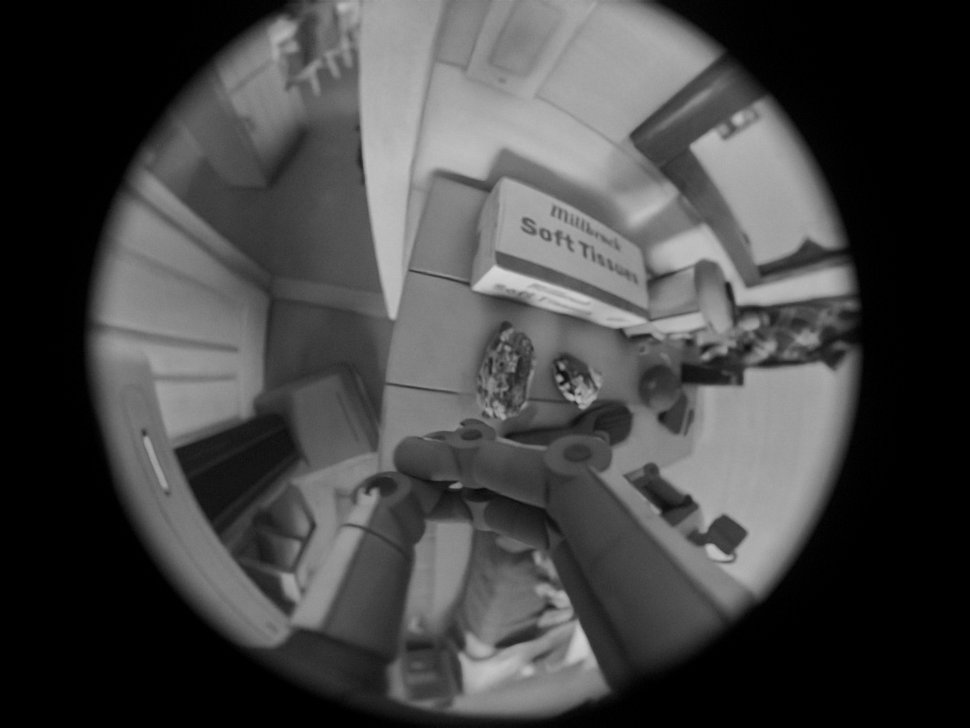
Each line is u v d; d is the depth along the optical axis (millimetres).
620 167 196
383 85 122
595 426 260
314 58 757
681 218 234
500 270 184
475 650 634
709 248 264
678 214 229
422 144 214
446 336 231
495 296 246
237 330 707
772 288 261
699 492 841
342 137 1182
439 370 226
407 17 61
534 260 190
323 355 1075
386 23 63
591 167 211
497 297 248
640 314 236
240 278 689
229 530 249
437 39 83
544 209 203
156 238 231
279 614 121
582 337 289
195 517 110
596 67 93
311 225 1095
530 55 92
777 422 524
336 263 1137
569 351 279
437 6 54
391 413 206
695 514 106
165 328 317
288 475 629
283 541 700
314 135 1106
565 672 654
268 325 976
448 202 248
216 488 276
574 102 135
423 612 987
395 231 393
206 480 258
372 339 1171
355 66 1245
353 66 1237
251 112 508
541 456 51
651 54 62
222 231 868
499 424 240
